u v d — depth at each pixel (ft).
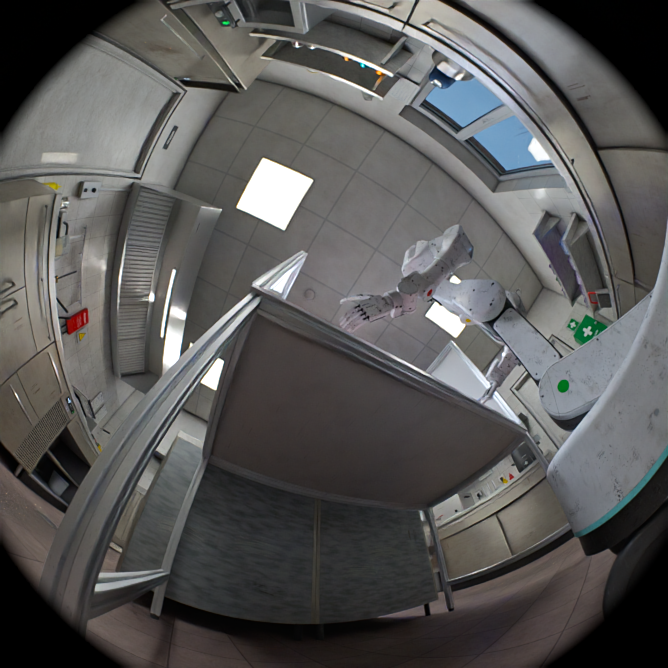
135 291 5.955
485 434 2.621
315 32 1.330
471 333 8.839
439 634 0.695
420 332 8.784
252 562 1.807
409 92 2.858
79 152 1.371
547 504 2.998
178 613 0.775
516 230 5.887
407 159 5.764
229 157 5.549
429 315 8.343
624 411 0.309
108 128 1.672
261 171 5.853
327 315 8.405
